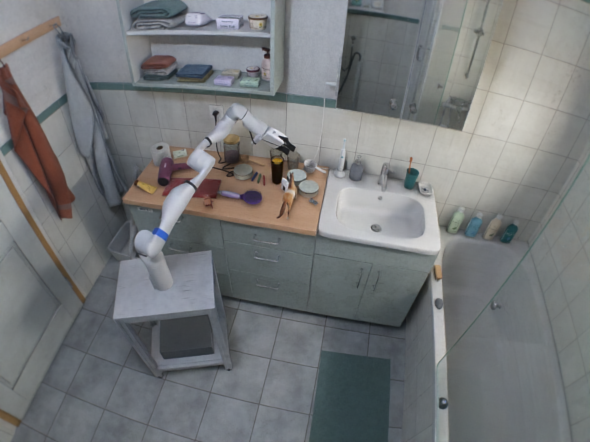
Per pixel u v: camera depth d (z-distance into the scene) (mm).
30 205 1722
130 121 2088
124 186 2371
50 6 1503
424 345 1834
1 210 1490
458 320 2204
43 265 1861
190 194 1472
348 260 1854
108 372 2002
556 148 1641
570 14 1167
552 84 1417
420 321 2011
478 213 2030
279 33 1462
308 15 1484
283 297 2226
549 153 1674
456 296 2319
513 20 1272
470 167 1865
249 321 2329
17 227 1619
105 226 2506
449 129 1736
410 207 1947
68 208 1900
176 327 1997
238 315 2356
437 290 1861
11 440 1599
